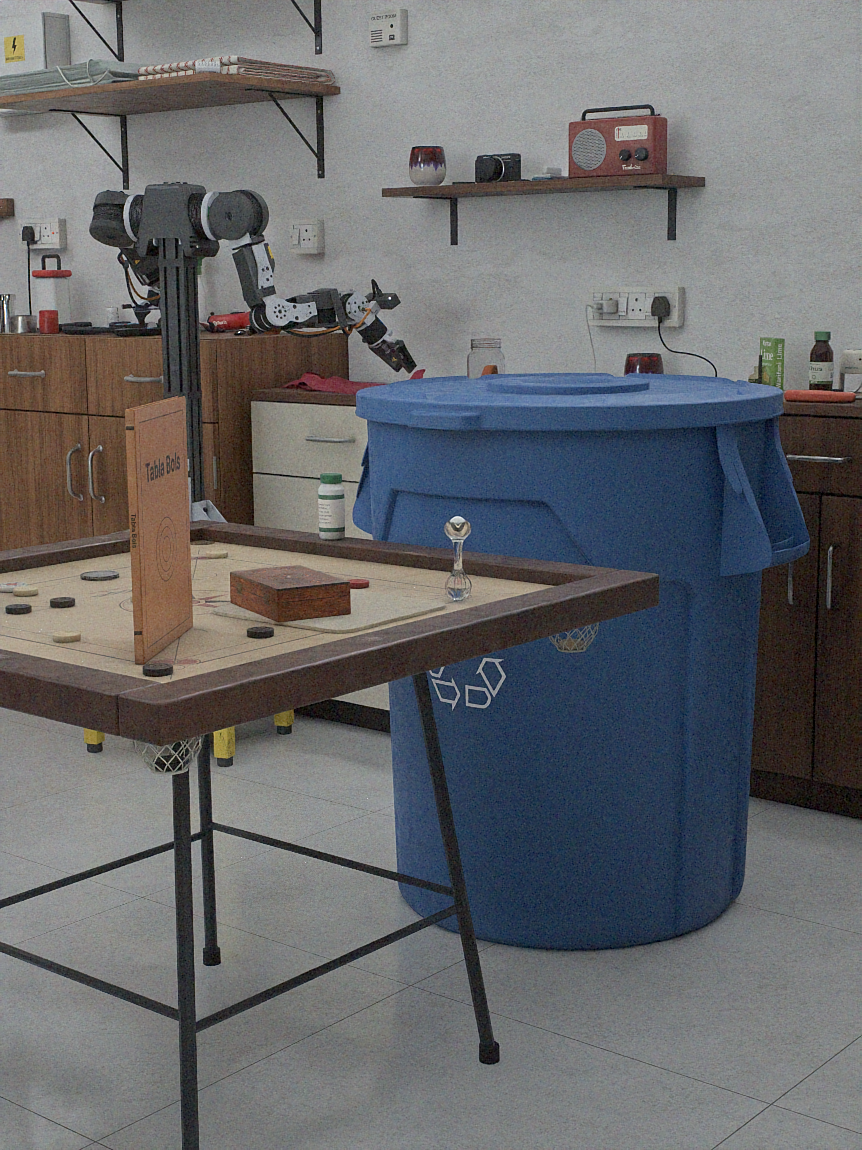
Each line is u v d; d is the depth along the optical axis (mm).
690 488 2572
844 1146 2092
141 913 2879
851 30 3400
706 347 3706
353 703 4051
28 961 2083
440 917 2246
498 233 4013
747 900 2911
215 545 2642
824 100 3457
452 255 4108
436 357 4183
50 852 3189
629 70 3731
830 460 3175
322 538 2548
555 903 2680
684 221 3697
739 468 2585
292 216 4419
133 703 1609
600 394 2702
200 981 2600
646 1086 2251
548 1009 2489
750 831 3269
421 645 1872
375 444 2745
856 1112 2176
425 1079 2277
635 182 3564
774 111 3529
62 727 4072
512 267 4002
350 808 3433
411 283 4200
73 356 4314
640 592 2204
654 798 2667
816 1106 2193
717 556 2628
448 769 2715
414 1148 2097
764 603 3346
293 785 3592
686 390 2772
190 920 1911
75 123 4899
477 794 2688
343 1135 2131
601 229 3833
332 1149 2097
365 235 4272
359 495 3031
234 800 3493
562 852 2662
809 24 3454
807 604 3288
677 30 3644
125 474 4250
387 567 2429
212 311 4653
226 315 4502
